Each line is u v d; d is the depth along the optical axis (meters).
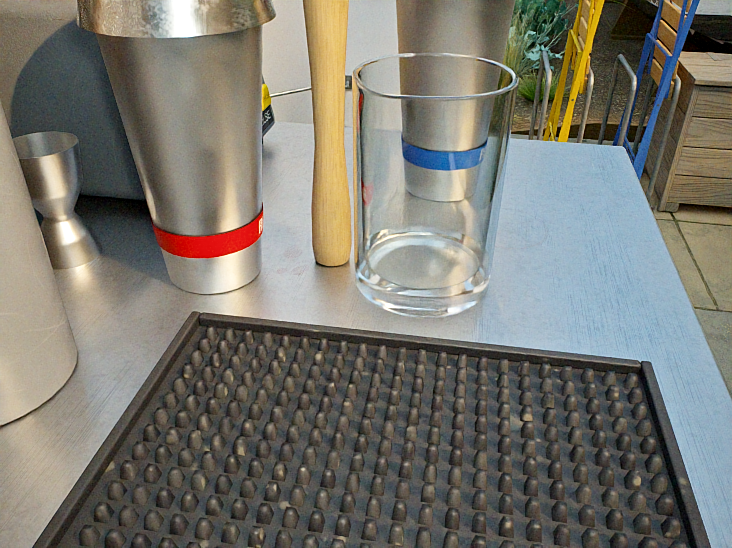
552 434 0.296
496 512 0.265
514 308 0.396
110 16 0.300
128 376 0.341
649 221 0.496
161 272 0.429
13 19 0.441
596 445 0.294
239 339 0.361
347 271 0.431
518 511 0.265
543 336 0.372
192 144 0.342
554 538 0.254
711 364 0.352
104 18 0.302
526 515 0.262
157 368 0.329
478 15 0.432
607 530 0.258
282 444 0.286
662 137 2.339
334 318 0.386
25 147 0.420
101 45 0.327
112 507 0.265
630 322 0.384
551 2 3.867
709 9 2.597
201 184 0.358
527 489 0.270
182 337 0.351
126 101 0.336
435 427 0.295
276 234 0.474
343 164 0.401
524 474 0.281
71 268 0.432
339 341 0.359
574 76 2.287
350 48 1.339
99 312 0.390
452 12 0.430
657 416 0.303
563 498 0.269
